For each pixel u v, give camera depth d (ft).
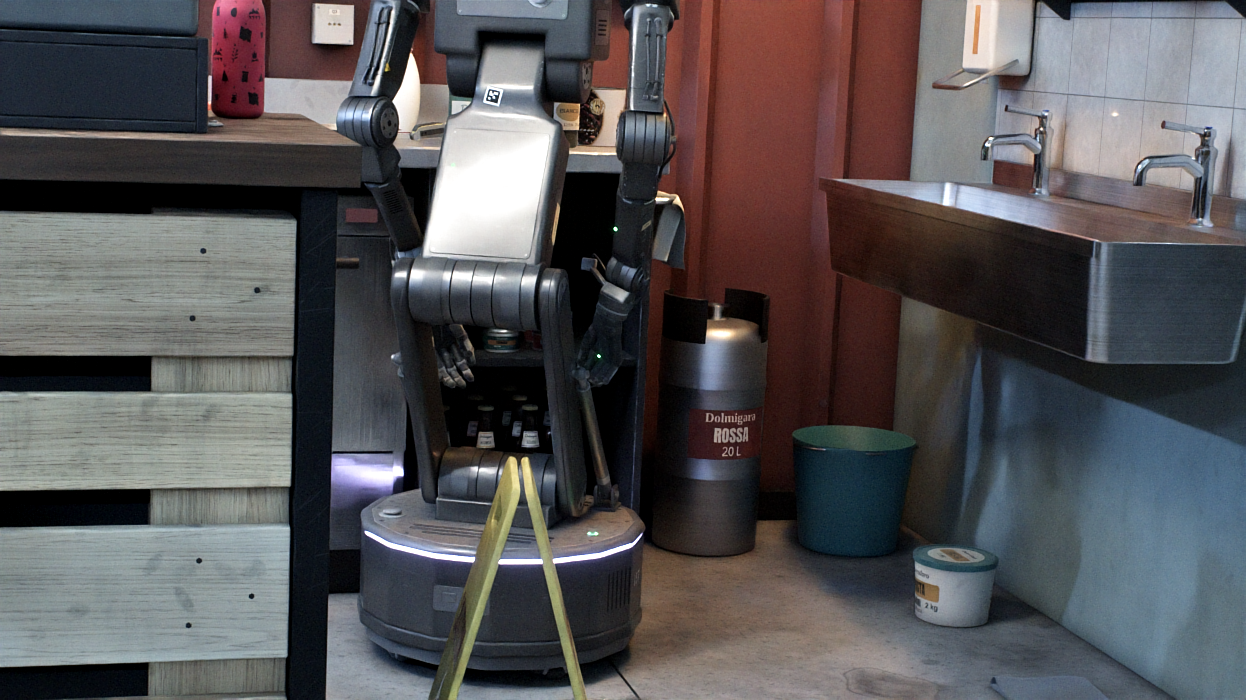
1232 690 10.979
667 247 13.024
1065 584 12.886
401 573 11.225
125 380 7.137
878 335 15.569
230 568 6.841
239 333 6.718
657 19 11.045
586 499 12.325
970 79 14.339
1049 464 13.112
